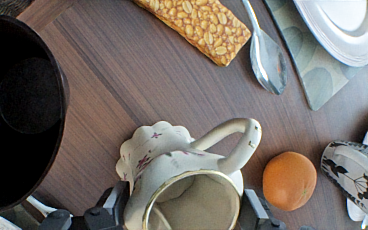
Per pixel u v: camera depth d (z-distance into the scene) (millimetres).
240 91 210
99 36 152
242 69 201
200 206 186
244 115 222
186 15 153
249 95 214
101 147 191
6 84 139
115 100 179
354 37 201
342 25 198
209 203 181
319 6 172
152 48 170
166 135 182
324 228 363
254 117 226
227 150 232
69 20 138
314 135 264
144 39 164
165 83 186
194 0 149
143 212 126
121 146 192
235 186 138
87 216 106
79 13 138
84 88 166
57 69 75
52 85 155
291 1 177
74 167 190
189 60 183
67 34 143
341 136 284
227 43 172
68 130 175
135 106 186
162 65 178
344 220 383
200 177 204
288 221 314
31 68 143
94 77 165
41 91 153
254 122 124
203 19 158
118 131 190
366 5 194
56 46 144
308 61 213
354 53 208
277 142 249
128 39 161
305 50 206
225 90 205
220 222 169
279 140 249
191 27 158
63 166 186
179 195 225
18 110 152
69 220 104
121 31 156
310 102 236
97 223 102
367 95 273
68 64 153
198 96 200
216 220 170
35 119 161
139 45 165
